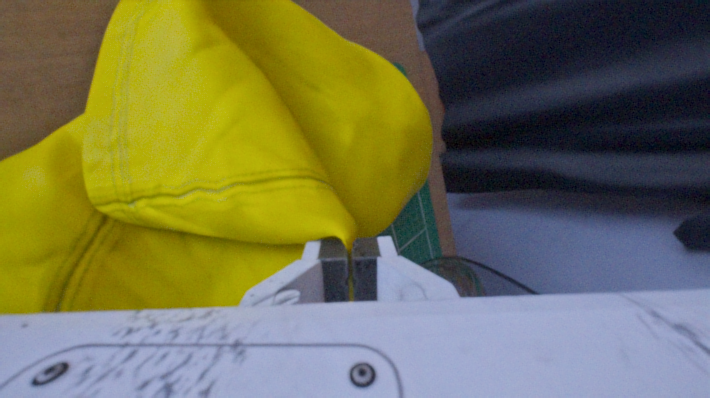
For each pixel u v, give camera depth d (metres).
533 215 0.595
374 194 0.163
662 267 0.395
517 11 0.406
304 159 0.105
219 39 0.111
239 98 0.105
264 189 0.098
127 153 0.110
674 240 0.431
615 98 0.372
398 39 0.261
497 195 0.719
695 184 0.355
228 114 0.102
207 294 0.136
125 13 0.131
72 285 0.106
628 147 0.410
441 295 0.065
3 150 0.117
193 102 0.103
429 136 0.177
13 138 0.119
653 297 0.051
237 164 0.099
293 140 0.107
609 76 0.376
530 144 0.498
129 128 0.112
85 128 0.115
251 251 0.138
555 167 0.470
